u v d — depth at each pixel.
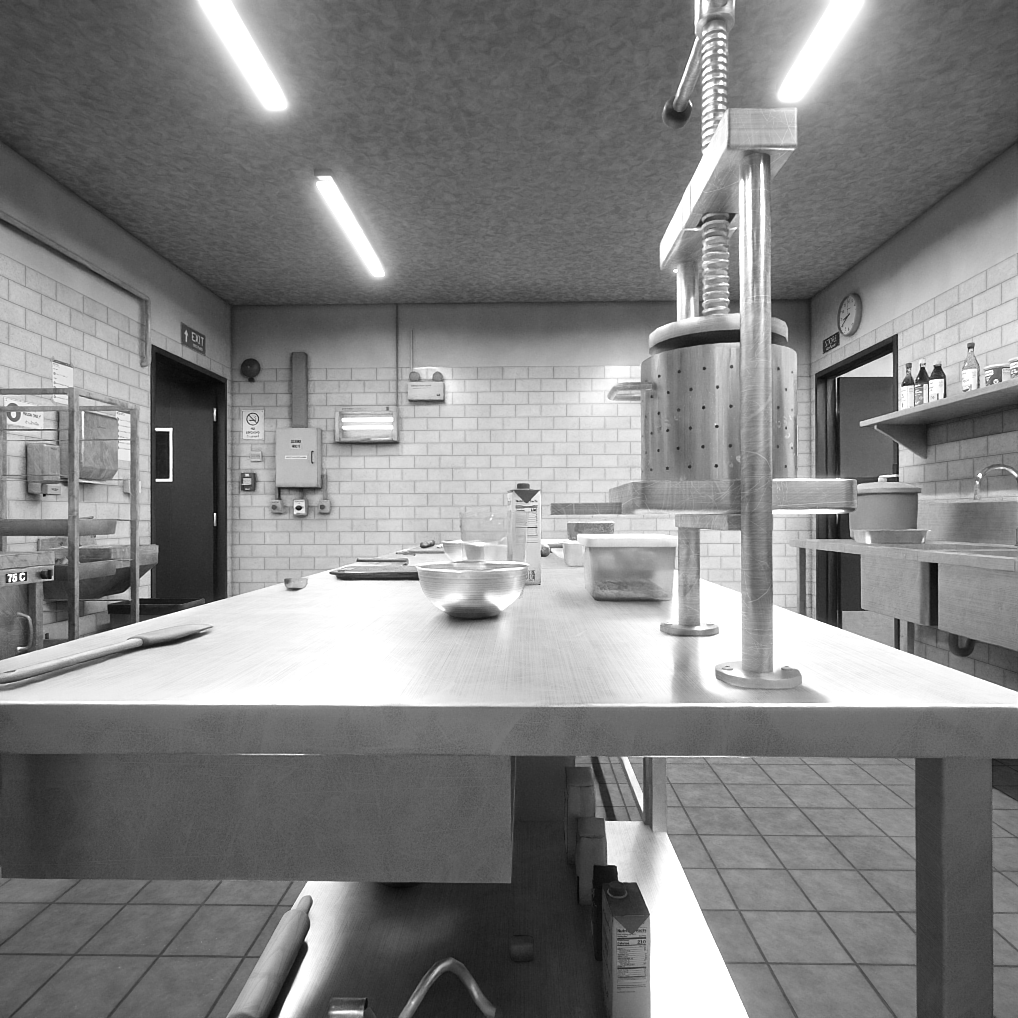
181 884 1.817
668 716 0.482
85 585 3.150
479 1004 1.050
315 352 5.198
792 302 5.112
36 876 0.596
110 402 2.625
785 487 0.570
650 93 2.607
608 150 3.013
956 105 2.691
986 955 0.497
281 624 0.845
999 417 3.073
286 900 1.739
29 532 2.475
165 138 2.905
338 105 2.676
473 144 2.960
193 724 0.491
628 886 1.070
